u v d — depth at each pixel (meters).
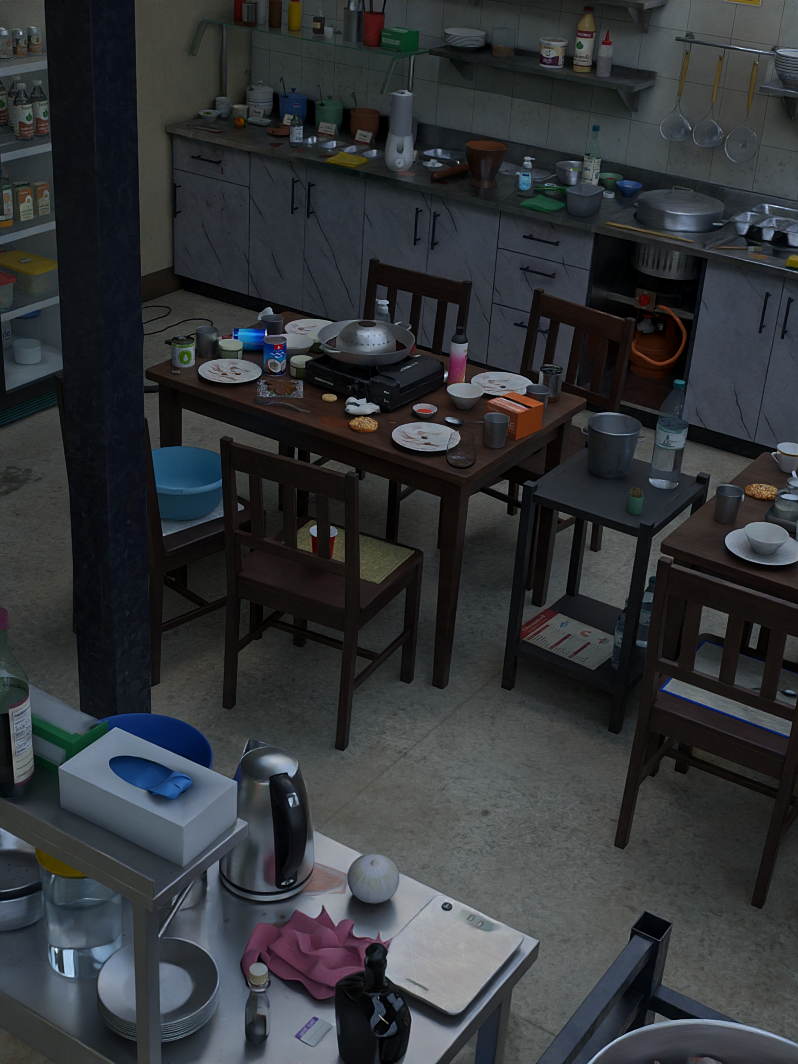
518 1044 3.346
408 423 4.480
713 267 5.941
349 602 4.057
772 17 6.053
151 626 4.414
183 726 2.706
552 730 4.423
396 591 4.314
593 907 3.757
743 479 4.271
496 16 6.726
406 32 6.695
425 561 5.286
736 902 3.805
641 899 3.794
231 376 4.708
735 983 3.553
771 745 3.643
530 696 4.574
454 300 5.319
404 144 6.605
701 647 4.019
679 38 6.213
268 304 7.377
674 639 4.026
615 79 6.349
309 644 4.760
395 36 6.699
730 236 6.081
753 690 3.848
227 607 4.281
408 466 4.272
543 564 4.973
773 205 6.300
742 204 6.399
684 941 3.668
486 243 6.482
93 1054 2.177
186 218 7.387
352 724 4.390
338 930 2.383
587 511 4.191
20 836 2.079
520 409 4.407
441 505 5.289
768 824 4.092
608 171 6.687
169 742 2.733
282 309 7.339
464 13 6.809
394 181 6.574
